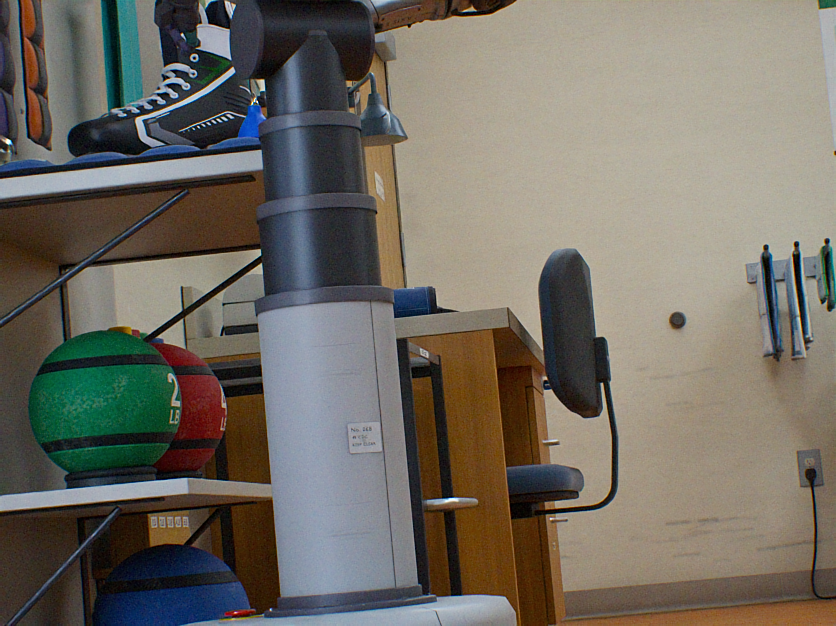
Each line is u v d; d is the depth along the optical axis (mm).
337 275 2281
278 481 2280
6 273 2844
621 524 7474
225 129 2889
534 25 7695
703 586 7415
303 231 2286
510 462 4823
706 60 7610
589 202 7605
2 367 2785
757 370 7475
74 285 3175
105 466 2603
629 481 7486
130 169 2501
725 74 7597
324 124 2309
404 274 7554
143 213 2711
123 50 3304
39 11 2946
